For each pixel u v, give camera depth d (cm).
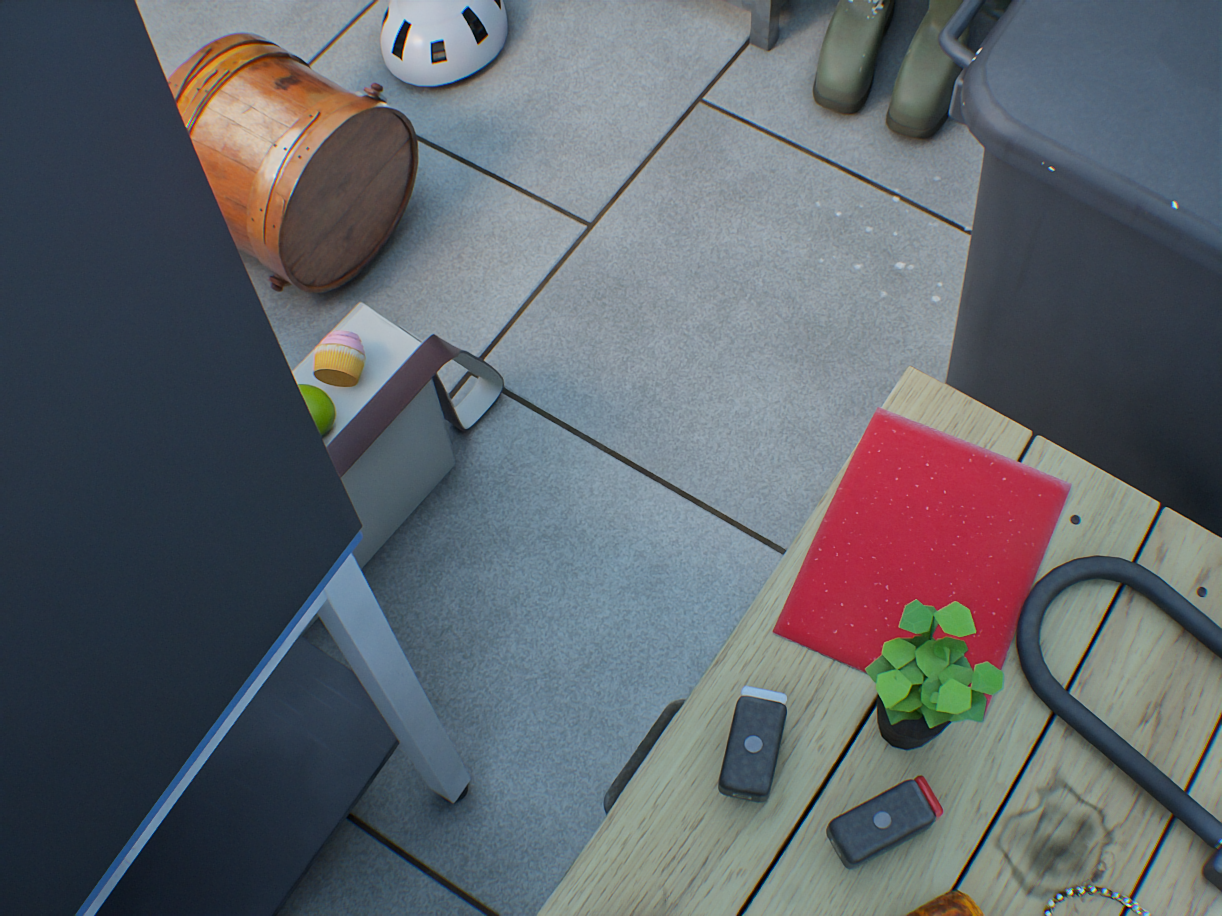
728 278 211.0
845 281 210.3
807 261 212.1
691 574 189.2
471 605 187.9
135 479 77.2
